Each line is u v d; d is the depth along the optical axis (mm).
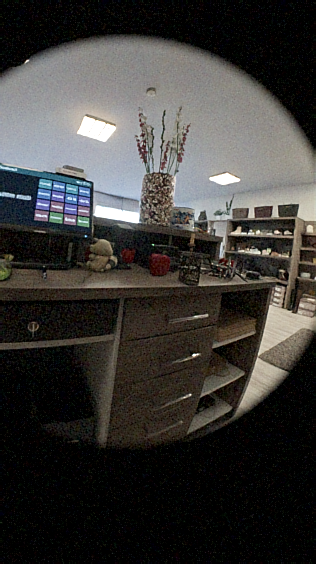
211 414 856
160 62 1439
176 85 1704
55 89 1905
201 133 2504
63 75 1684
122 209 7464
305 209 3363
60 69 1596
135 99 2002
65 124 2652
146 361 553
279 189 3893
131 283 536
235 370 915
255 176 3633
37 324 419
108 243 661
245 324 848
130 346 523
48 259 677
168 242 1016
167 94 1856
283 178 3426
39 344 438
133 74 1630
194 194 5703
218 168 3584
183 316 606
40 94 1989
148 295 518
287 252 3441
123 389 525
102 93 1948
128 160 3790
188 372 644
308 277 3132
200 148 2930
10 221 549
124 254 942
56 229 608
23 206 579
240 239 4708
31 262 574
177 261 842
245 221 4385
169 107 2067
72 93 1971
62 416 774
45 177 641
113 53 1384
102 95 1981
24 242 885
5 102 2110
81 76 1699
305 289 3216
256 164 3110
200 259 603
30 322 413
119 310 522
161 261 682
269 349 1719
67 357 992
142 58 1418
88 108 2242
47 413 742
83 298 438
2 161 4395
